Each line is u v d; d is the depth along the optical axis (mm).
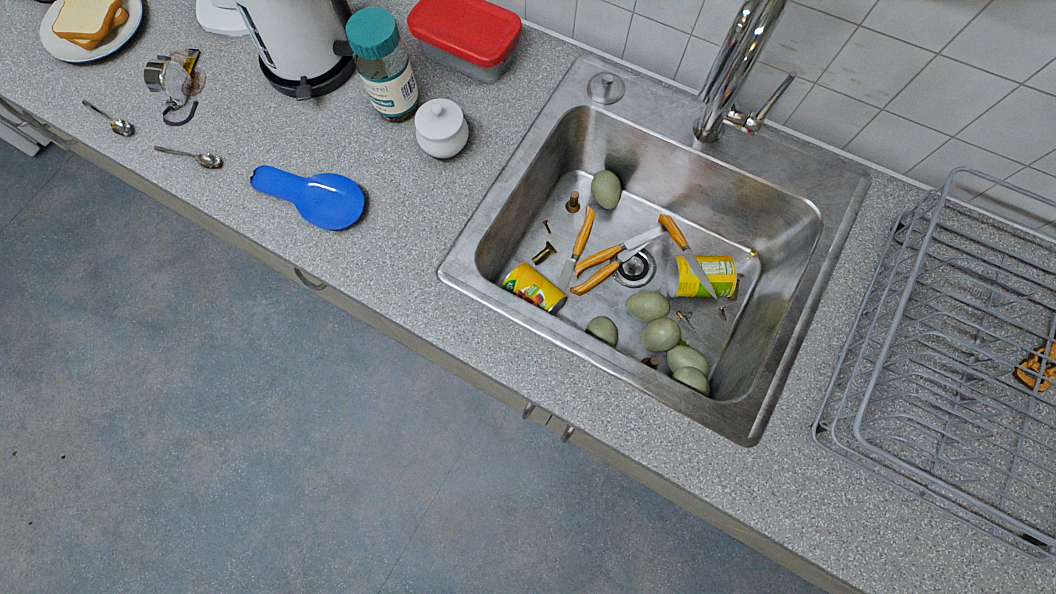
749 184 812
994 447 661
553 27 890
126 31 935
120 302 1781
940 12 575
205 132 872
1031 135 636
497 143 838
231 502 1558
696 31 754
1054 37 541
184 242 1842
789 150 806
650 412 695
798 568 1147
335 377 1662
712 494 659
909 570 623
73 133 885
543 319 740
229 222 816
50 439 1643
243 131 869
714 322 903
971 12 560
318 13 787
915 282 713
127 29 936
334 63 859
